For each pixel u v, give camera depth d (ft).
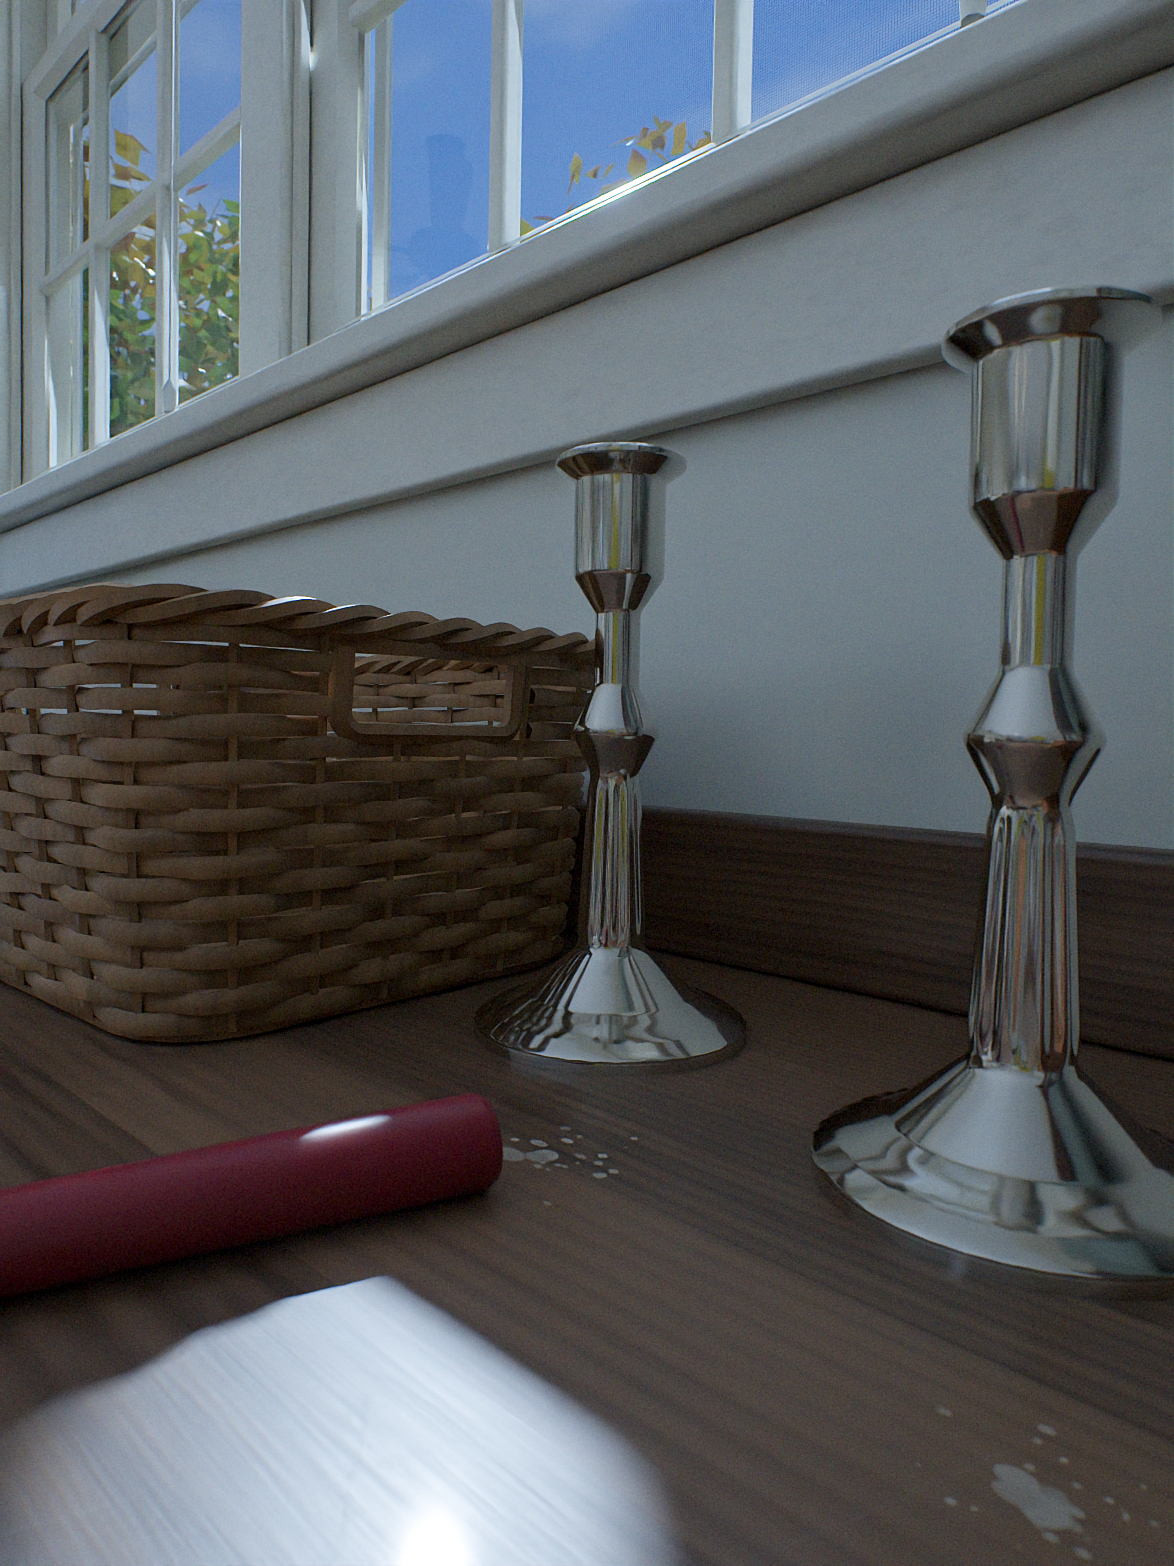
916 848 1.275
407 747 1.220
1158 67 1.151
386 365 2.141
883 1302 0.611
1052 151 1.225
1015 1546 0.428
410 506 2.240
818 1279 0.636
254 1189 0.645
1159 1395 0.529
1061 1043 0.735
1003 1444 0.490
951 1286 0.631
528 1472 0.465
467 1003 1.264
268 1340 0.562
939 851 1.254
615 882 1.124
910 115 1.267
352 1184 0.673
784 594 1.564
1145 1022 1.094
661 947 1.576
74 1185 0.612
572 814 1.447
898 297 1.367
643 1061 1.010
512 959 1.405
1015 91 1.199
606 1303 0.605
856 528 1.476
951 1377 0.541
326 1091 0.948
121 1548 0.418
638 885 1.138
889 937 1.303
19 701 1.139
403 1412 0.505
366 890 1.186
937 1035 1.166
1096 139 1.190
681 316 1.629
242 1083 0.965
